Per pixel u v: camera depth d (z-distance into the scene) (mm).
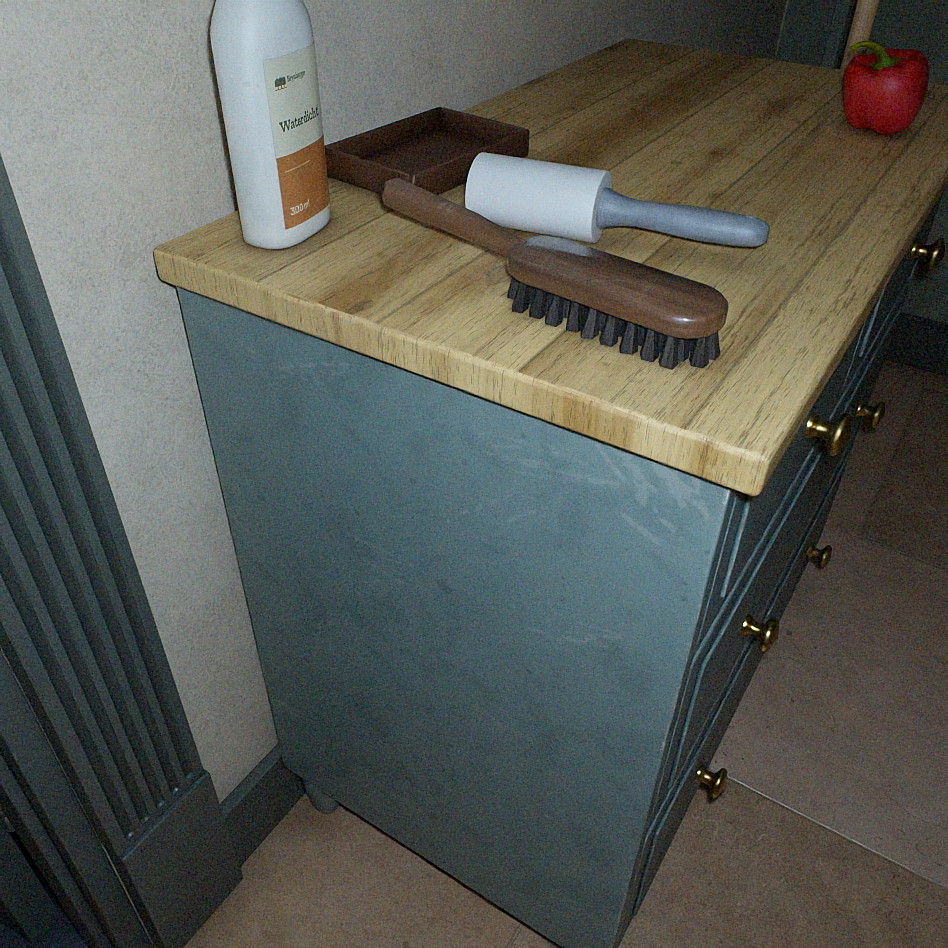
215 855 1000
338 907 1052
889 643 1386
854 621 1421
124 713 796
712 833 1131
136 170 631
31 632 671
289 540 784
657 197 726
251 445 734
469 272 612
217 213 709
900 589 1479
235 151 595
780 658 1359
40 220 582
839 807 1162
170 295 698
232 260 623
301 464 708
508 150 775
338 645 839
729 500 495
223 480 792
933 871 1095
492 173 640
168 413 741
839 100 956
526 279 547
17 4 521
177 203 672
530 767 763
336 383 628
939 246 897
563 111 914
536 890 884
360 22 772
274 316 602
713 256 637
